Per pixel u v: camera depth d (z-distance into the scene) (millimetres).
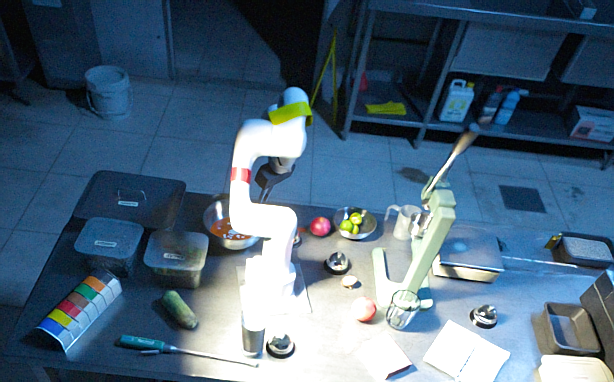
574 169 3505
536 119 3487
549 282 1498
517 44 2903
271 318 1333
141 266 1413
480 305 1419
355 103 3435
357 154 3417
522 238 1613
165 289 1367
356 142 3507
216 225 1496
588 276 1527
